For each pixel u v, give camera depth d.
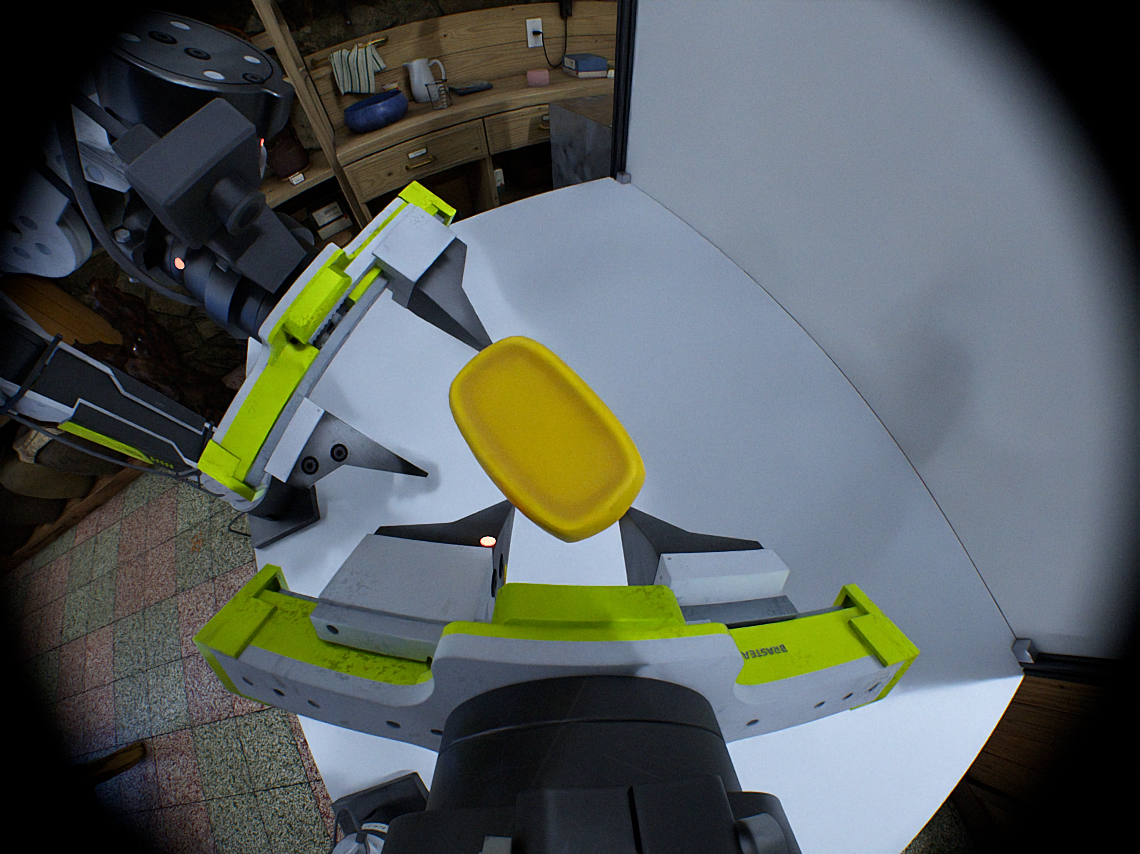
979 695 0.280
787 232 0.501
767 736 0.311
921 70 0.193
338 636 0.061
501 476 0.102
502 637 0.052
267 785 0.709
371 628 0.060
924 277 0.323
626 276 0.633
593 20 0.989
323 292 0.123
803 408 0.505
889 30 0.192
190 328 1.198
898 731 0.284
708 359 0.547
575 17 0.958
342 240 1.192
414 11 0.756
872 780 0.261
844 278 0.446
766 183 0.479
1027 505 0.273
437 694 0.050
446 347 0.571
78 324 0.727
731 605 0.086
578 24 0.989
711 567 0.088
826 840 0.235
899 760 0.266
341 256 0.131
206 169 0.055
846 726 0.301
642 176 0.751
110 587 0.975
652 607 0.058
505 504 0.141
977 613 0.334
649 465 0.474
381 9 0.701
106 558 1.038
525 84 1.008
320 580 0.409
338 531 0.440
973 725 0.264
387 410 0.523
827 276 0.474
